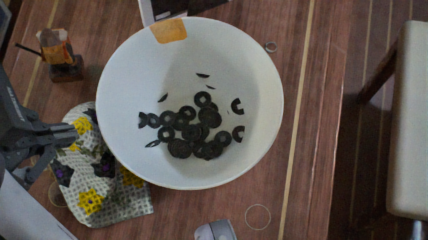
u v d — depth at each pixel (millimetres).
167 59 847
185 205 839
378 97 1692
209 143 852
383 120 1668
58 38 804
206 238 713
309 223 868
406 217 1209
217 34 812
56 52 809
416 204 1121
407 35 1250
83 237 823
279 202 841
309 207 841
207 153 847
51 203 839
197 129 854
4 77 548
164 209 837
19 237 425
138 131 839
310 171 857
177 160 851
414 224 1566
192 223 830
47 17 943
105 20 942
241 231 827
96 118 780
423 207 1120
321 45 928
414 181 1136
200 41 829
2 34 1700
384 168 1619
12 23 1769
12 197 422
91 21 941
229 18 944
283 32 936
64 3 952
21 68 912
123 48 784
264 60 784
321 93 900
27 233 429
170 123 864
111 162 790
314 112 889
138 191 839
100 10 948
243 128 842
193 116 871
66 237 477
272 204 840
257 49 786
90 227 828
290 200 842
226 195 844
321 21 943
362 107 1681
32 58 918
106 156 778
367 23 1775
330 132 917
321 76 910
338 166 1620
